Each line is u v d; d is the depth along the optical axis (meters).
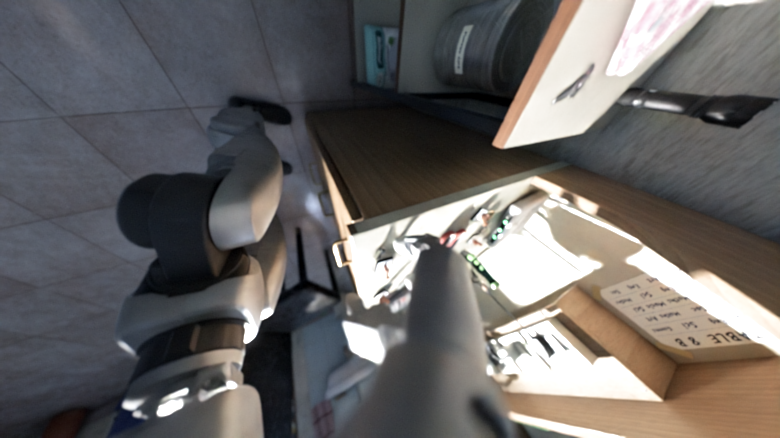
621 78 0.241
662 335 0.337
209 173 0.234
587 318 0.386
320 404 1.444
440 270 0.105
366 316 0.123
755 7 0.203
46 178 0.494
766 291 0.169
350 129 0.538
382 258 0.275
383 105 0.820
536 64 0.171
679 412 0.258
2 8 0.321
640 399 0.312
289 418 0.785
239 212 0.184
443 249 0.128
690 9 0.172
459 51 0.332
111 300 0.829
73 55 0.394
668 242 0.216
